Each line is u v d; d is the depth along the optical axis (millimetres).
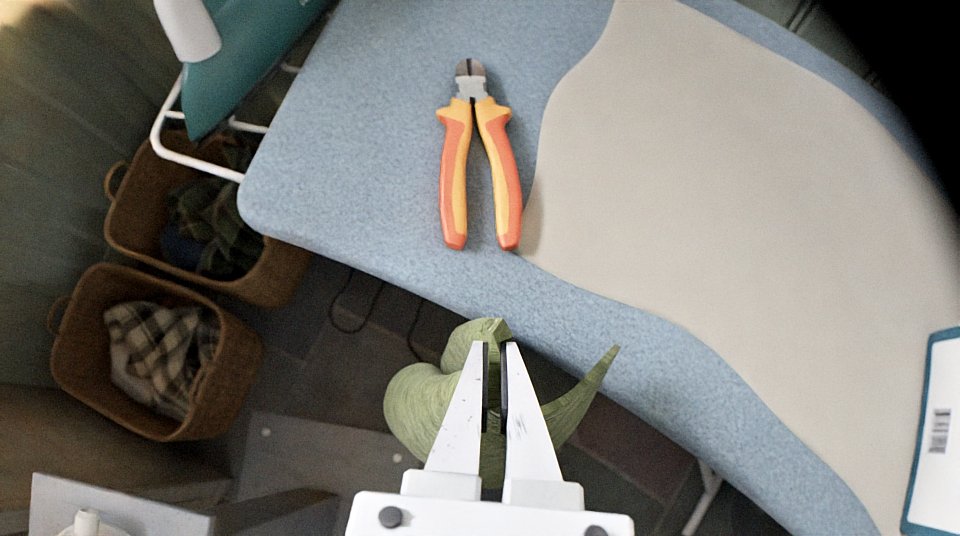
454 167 262
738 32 143
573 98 222
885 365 154
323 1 278
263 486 1298
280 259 1010
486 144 250
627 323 245
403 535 110
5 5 594
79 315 1213
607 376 258
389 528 112
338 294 1141
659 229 221
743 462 222
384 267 309
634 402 254
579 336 261
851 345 167
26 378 1285
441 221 277
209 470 1300
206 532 446
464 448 133
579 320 259
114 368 1398
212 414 1165
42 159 912
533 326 273
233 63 297
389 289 1094
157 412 1374
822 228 160
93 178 1056
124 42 739
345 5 270
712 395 226
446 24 245
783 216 174
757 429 214
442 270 291
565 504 111
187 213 1105
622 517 92
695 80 176
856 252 149
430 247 291
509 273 273
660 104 195
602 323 252
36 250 1064
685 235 213
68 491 508
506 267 273
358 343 1149
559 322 265
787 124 150
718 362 221
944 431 120
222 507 822
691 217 208
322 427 1208
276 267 1019
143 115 1034
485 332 163
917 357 137
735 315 209
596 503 966
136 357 1275
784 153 159
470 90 244
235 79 311
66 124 894
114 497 484
